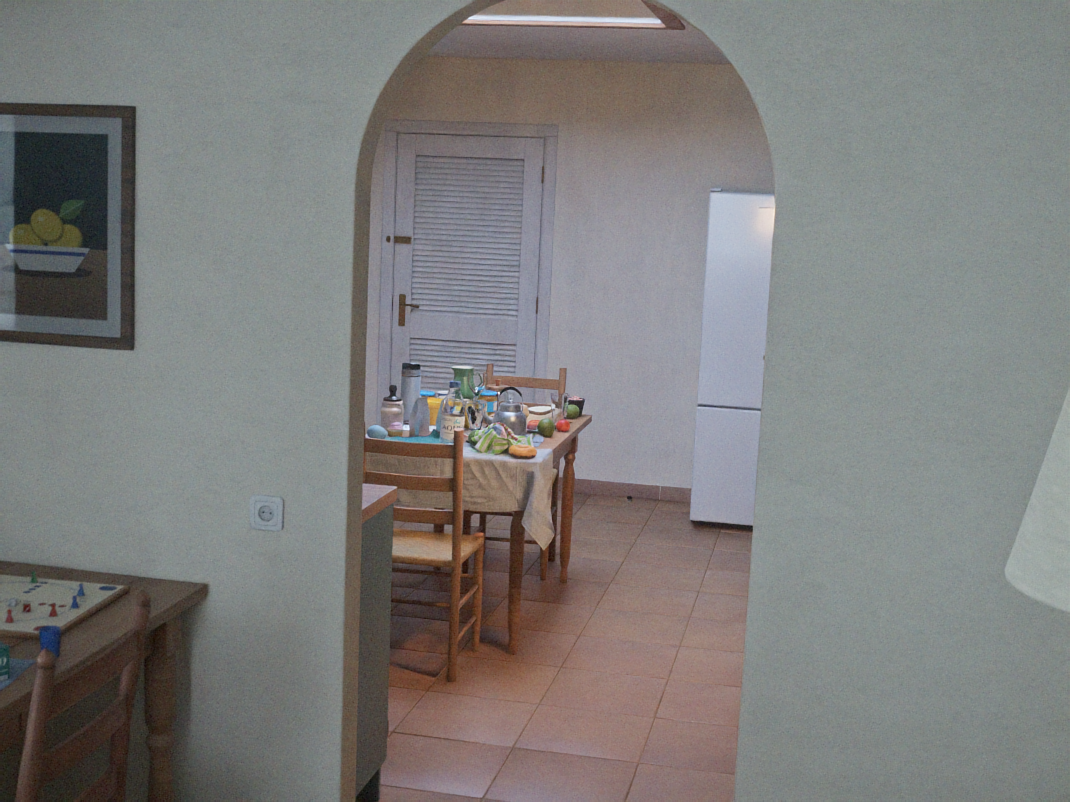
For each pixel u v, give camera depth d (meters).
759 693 3.184
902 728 3.126
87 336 3.391
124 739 2.668
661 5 3.065
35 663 2.810
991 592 3.045
